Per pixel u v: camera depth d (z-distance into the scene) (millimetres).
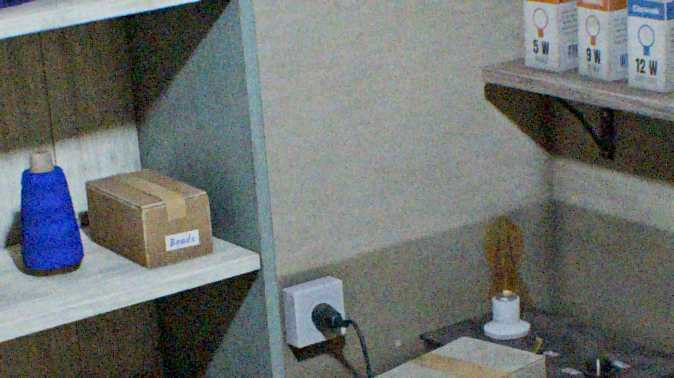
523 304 2847
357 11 2628
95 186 2333
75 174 2429
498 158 2844
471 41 2758
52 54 2367
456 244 2839
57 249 2241
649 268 2781
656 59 2472
